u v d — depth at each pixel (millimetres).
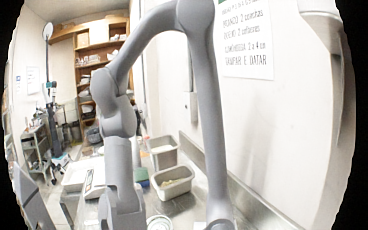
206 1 208
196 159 724
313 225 180
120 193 247
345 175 102
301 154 249
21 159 1255
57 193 1596
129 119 305
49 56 2869
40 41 2209
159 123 1416
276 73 301
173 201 528
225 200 287
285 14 241
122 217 229
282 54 275
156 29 261
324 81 179
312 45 194
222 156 272
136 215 252
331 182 153
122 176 261
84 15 3273
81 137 3459
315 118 210
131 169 286
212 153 270
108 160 265
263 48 324
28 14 1261
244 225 382
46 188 1603
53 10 2152
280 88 296
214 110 255
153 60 1305
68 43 3206
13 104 1103
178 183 519
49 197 1450
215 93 252
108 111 286
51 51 2976
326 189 166
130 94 2445
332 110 164
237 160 476
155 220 432
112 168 259
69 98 3461
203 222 410
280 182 309
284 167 297
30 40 1665
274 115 322
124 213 239
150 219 427
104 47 3692
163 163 695
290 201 272
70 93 3457
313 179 210
